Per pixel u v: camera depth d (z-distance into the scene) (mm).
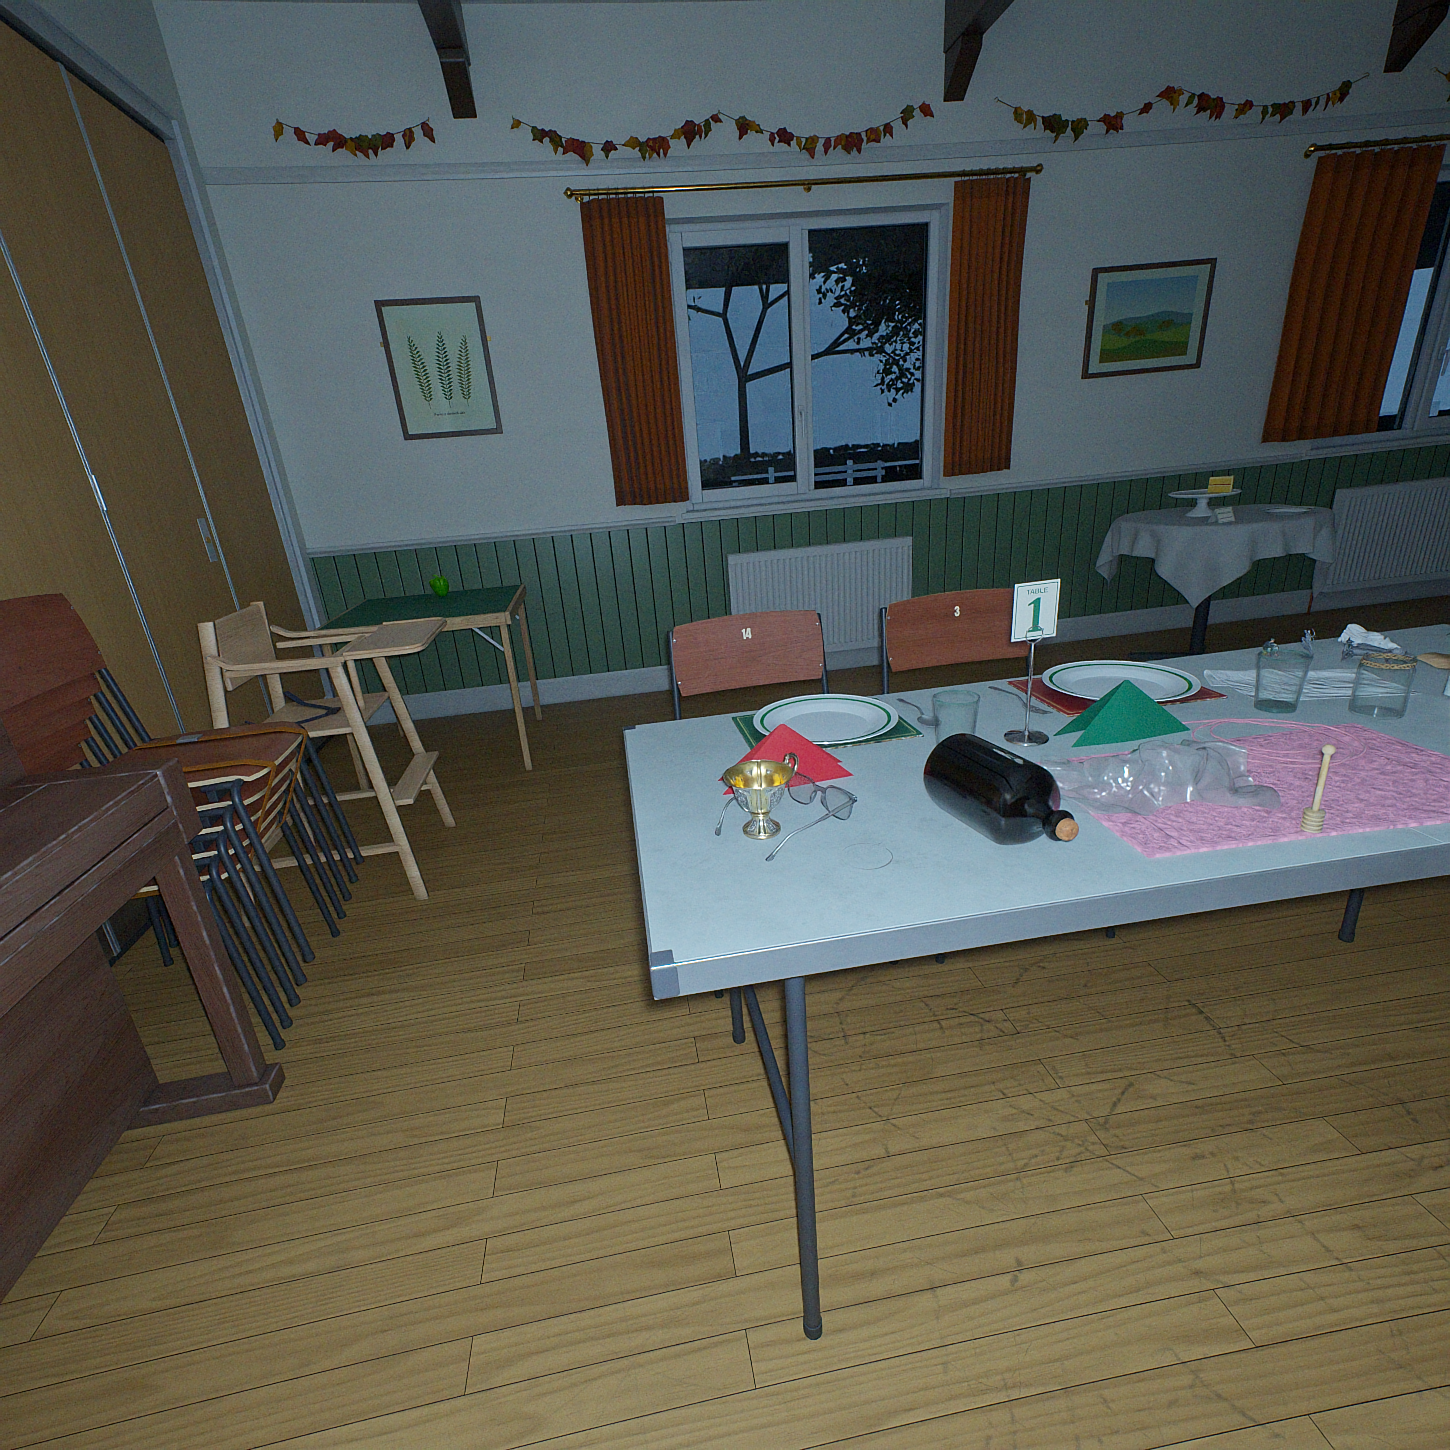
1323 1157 1323
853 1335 1113
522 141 3321
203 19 3052
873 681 4072
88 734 1858
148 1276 1292
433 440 3653
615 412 3641
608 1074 1609
